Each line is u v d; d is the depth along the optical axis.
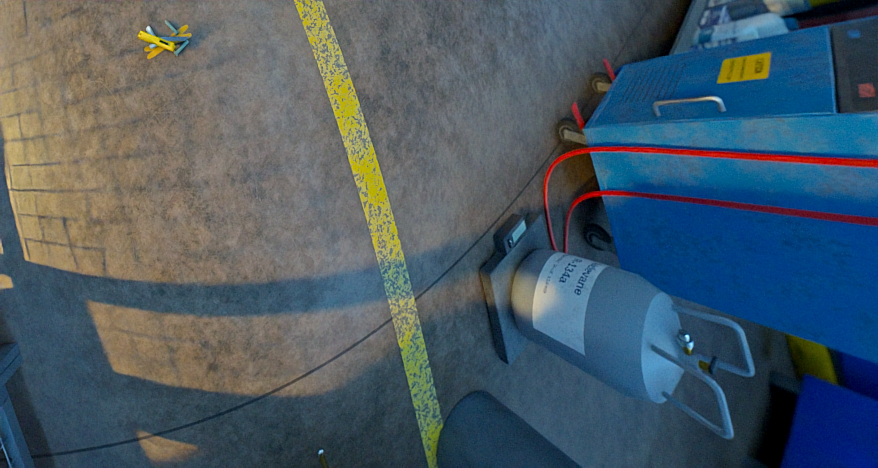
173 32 0.771
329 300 0.601
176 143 0.703
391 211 0.654
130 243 0.639
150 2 0.790
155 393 0.537
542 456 0.281
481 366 0.514
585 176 0.642
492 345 0.528
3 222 0.635
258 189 0.677
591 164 0.651
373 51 0.764
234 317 0.595
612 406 0.410
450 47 0.769
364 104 0.728
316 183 0.679
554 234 0.600
